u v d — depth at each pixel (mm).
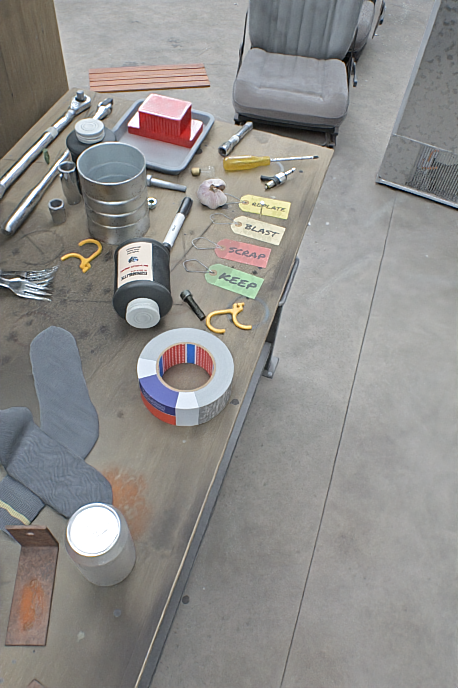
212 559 1417
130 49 2928
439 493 1558
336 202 2276
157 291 794
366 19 2763
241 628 1325
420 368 1809
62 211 954
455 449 1643
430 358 1836
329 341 1852
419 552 1457
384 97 2791
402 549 1459
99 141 949
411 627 1346
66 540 548
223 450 738
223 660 1282
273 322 1561
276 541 1454
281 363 1789
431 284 2035
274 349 1820
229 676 1263
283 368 1778
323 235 2154
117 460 721
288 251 965
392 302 1971
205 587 1376
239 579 1392
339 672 1280
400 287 2017
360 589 1394
